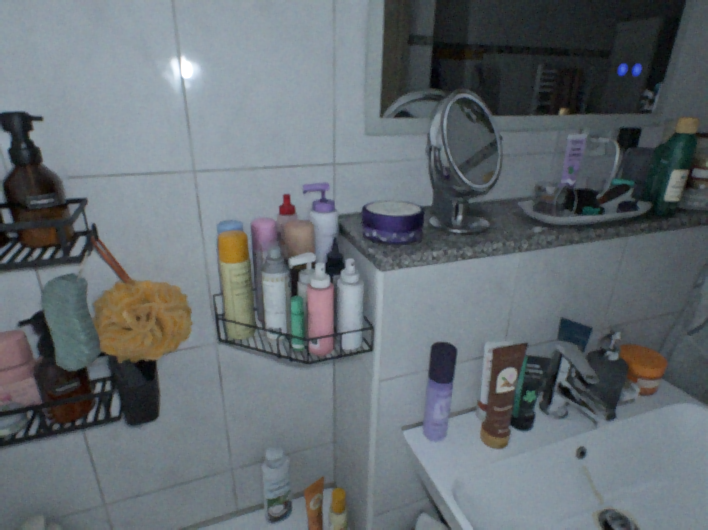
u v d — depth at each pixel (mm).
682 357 973
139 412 702
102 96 627
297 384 942
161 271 749
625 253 841
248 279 704
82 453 823
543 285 793
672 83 1003
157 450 879
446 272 701
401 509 890
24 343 665
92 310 732
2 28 562
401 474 849
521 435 787
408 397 776
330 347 693
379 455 806
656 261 884
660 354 907
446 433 771
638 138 977
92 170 657
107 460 847
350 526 986
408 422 801
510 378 722
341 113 758
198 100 672
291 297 713
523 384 778
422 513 906
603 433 813
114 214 690
